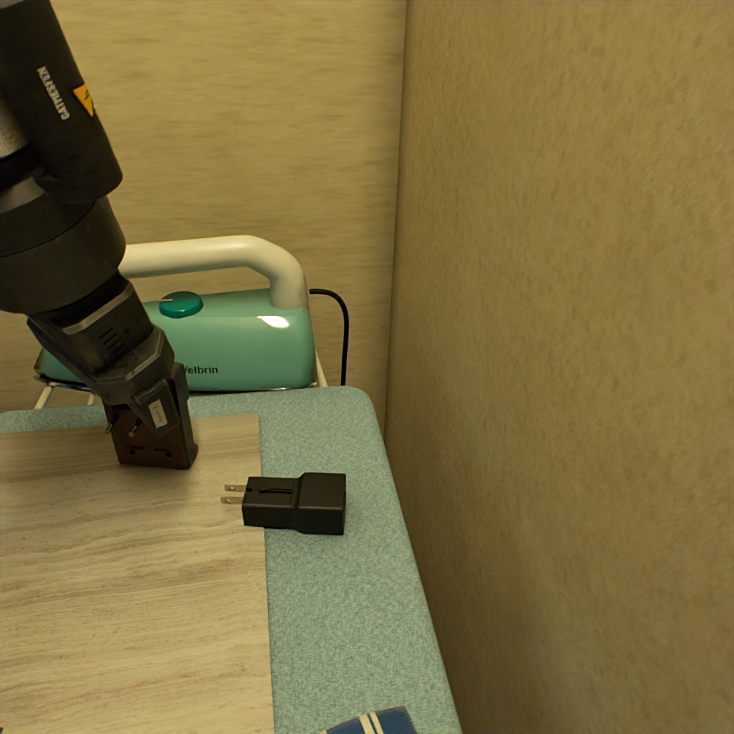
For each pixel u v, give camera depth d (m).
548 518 0.383
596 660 0.333
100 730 0.355
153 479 0.514
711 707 0.240
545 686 0.404
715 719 0.238
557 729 0.389
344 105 0.670
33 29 0.264
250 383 0.626
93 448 0.541
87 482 0.509
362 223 0.750
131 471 0.520
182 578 0.439
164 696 0.373
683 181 0.236
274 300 0.627
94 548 0.457
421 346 0.672
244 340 0.610
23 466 0.521
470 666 0.574
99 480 0.511
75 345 0.383
